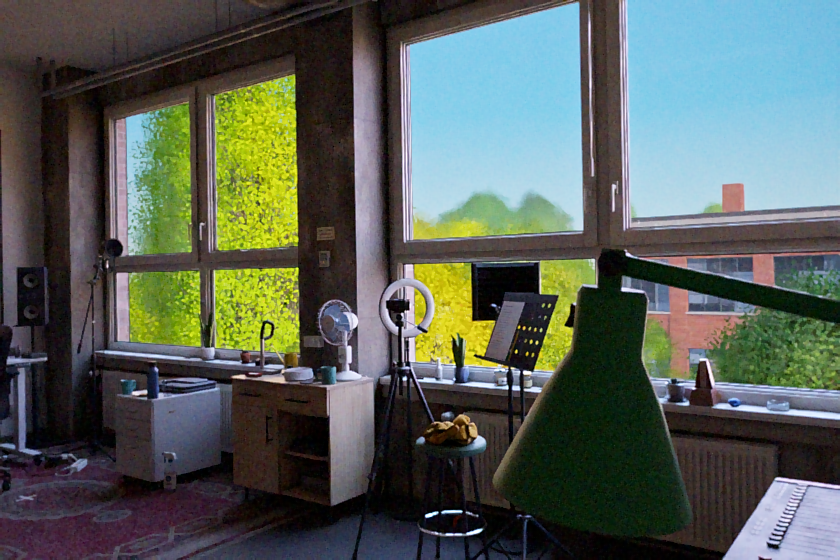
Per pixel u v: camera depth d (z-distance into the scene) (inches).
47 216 254.35
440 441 124.18
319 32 175.33
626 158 143.51
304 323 179.04
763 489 122.49
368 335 171.79
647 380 18.52
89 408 249.86
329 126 173.57
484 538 131.44
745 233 129.51
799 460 123.55
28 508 169.61
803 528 58.13
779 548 54.05
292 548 142.09
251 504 169.67
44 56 235.62
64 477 195.98
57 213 250.22
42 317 231.07
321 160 175.22
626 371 18.19
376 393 173.90
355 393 160.36
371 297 172.96
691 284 17.85
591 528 16.91
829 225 121.67
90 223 251.31
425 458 170.59
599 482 17.21
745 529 58.14
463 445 124.54
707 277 17.65
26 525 157.75
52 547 144.38
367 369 171.26
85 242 249.72
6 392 186.57
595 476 17.27
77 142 248.03
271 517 160.19
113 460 211.10
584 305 18.69
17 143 247.94
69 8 194.66
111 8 195.19
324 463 173.91
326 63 174.02
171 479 180.08
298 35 179.62
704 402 129.92
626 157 143.52
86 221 250.11
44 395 254.03
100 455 220.06
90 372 243.86
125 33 215.09
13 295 245.99
